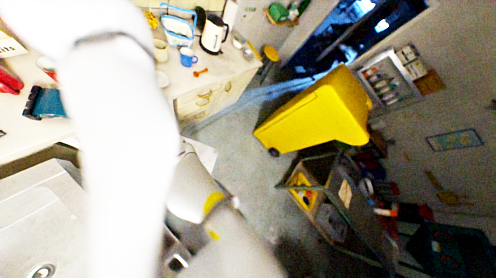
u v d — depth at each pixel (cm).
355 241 252.7
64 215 61.6
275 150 202.3
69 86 9.3
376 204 165.4
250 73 143.0
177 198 20.2
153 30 87.5
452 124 201.6
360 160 277.3
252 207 172.8
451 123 201.7
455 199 244.6
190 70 91.7
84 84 9.2
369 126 250.3
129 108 9.6
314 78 404.1
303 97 133.8
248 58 124.7
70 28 11.4
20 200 46.7
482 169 207.5
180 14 99.7
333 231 179.0
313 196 198.7
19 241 54.1
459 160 217.9
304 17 242.3
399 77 209.3
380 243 138.4
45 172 47.6
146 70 12.6
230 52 118.6
